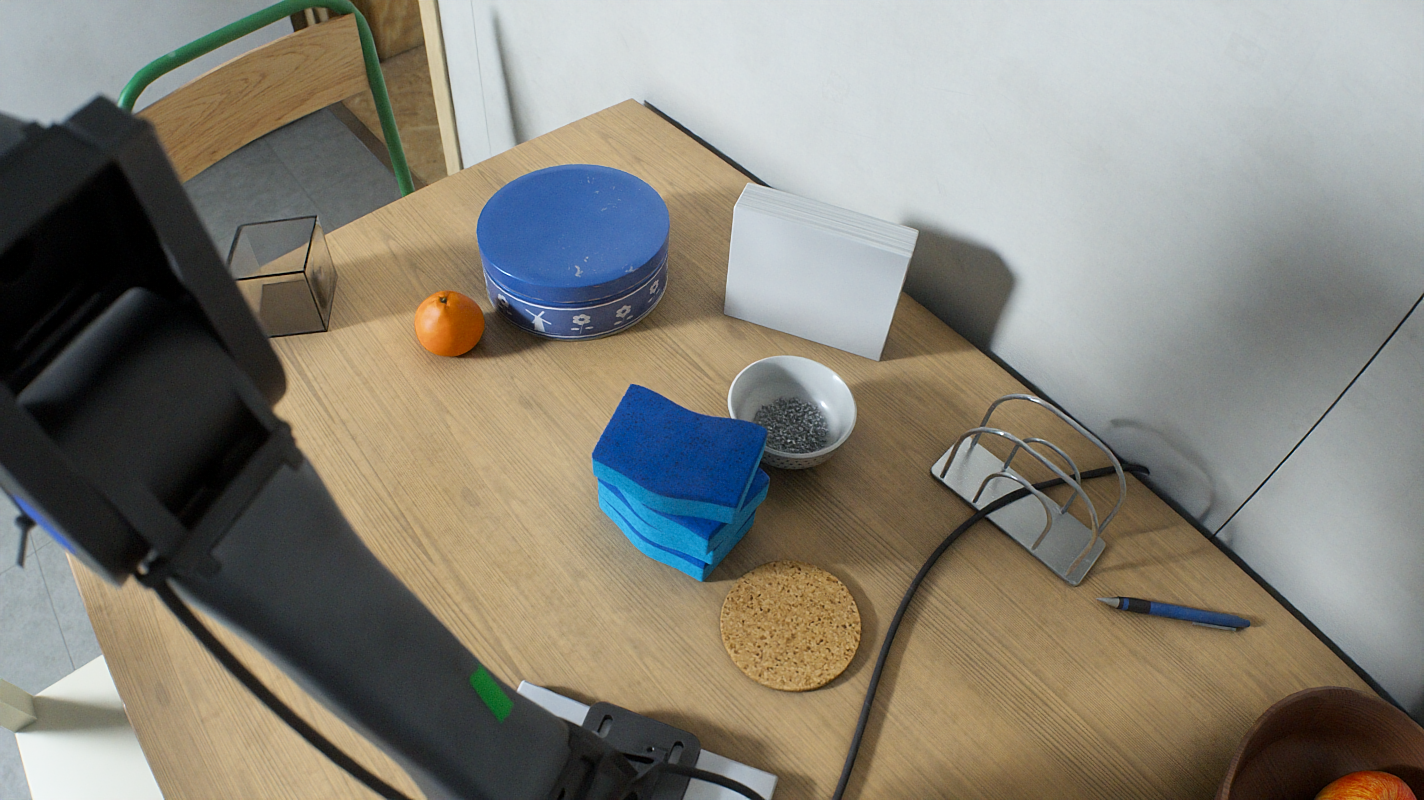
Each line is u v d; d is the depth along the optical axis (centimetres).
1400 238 42.7
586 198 76.6
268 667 55.1
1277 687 57.0
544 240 72.9
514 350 73.8
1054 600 61.4
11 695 73.8
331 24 101.5
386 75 236.7
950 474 67.5
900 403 72.2
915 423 71.0
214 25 185.5
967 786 52.7
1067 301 67.6
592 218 74.9
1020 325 73.2
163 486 22.3
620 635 58.5
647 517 57.1
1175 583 62.5
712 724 54.9
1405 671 54.9
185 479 23.1
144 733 51.1
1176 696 56.6
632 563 61.9
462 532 62.7
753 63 82.3
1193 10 46.5
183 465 22.9
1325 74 41.8
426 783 33.0
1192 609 59.9
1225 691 56.8
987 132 65.2
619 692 56.0
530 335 74.9
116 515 21.0
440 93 145.8
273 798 49.6
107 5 162.1
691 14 85.3
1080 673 57.8
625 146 92.8
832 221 67.1
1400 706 56.5
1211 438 62.2
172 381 22.4
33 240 19.5
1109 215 60.1
